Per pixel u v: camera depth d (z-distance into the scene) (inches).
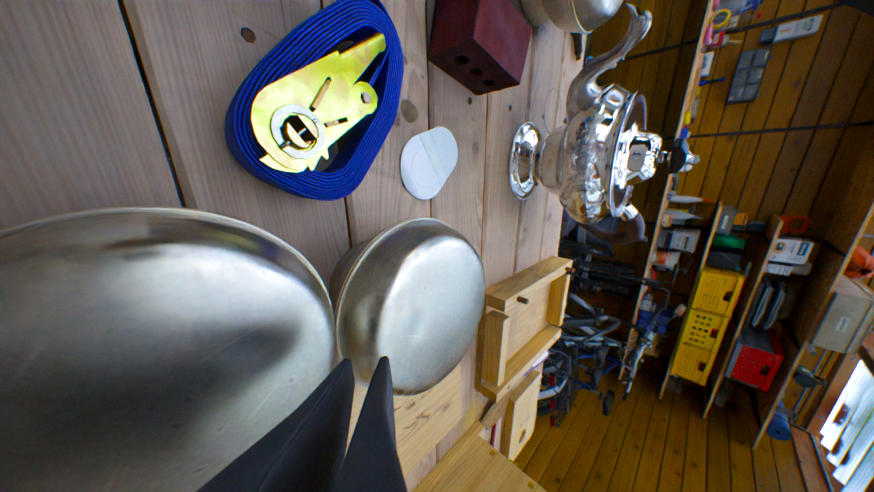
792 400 93.66
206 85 5.42
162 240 3.11
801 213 83.27
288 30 6.18
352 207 8.24
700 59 80.23
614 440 92.32
